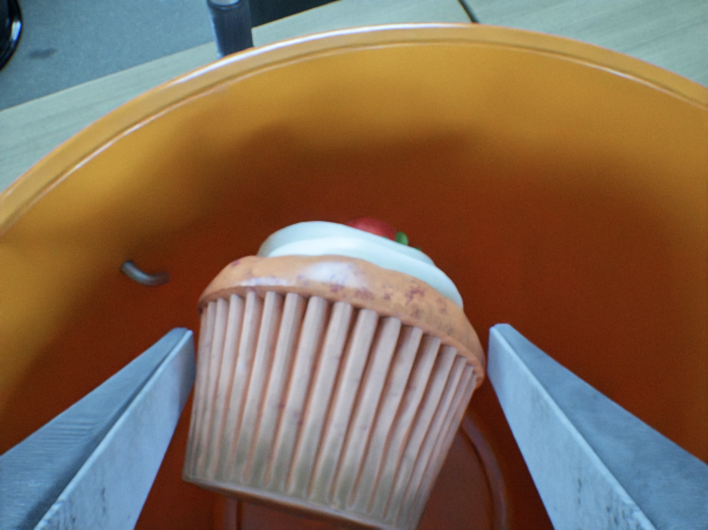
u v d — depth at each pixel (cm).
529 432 11.1
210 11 38.7
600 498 8.0
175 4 146.3
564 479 9.3
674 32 50.9
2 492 7.3
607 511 7.8
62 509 7.3
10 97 134.5
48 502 7.3
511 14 50.3
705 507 7.0
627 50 49.9
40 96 135.1
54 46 139.9
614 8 51.3
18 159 42.7
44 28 141.4
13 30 139.1
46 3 143.9
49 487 7.5
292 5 88.1
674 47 50.4
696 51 50.4
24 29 141.0
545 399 10.2
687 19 51.5
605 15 51.0
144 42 141.9
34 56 138.6
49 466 7.9
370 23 49.0
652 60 49.7
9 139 43.2
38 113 44.1
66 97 44.7
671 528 6.7
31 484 7.5
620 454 8.2
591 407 9.6
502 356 12.9
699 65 49.9
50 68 137.8
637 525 7.0
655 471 7.7
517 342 12.8
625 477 7.7
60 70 137.8
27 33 140.6
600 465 8.1
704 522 6.7
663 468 7.8
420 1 50.1
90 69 138.4
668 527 6.7
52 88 136.0
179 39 142.9
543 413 10.3
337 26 48.6
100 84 45.3
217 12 38.3
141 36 142.5
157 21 144.3
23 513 6.9
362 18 49.1
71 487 7.6
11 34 138.5
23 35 140.4
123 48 141.0
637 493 7.4
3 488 7.4
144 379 10.9
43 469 7.8
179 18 145.0
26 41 139.9
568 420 9.4
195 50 46.9
